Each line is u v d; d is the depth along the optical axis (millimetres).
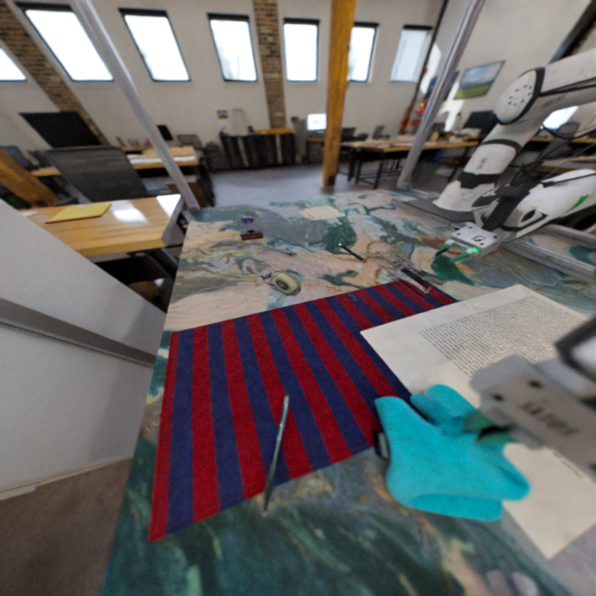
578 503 185
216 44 4376
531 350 304
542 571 158
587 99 426
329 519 183
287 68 4949
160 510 188
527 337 324
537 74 408
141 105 589
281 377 284
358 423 238
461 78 4793
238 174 5288
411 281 416
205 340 338
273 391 269
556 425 125
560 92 382
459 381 271
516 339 320
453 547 169
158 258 838
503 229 381
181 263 545
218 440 229
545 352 301
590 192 341
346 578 159
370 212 809
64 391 458
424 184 3810
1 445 340
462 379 273
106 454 500
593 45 3124
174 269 914
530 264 488
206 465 212
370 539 173
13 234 465
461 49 670
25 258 472
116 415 560
